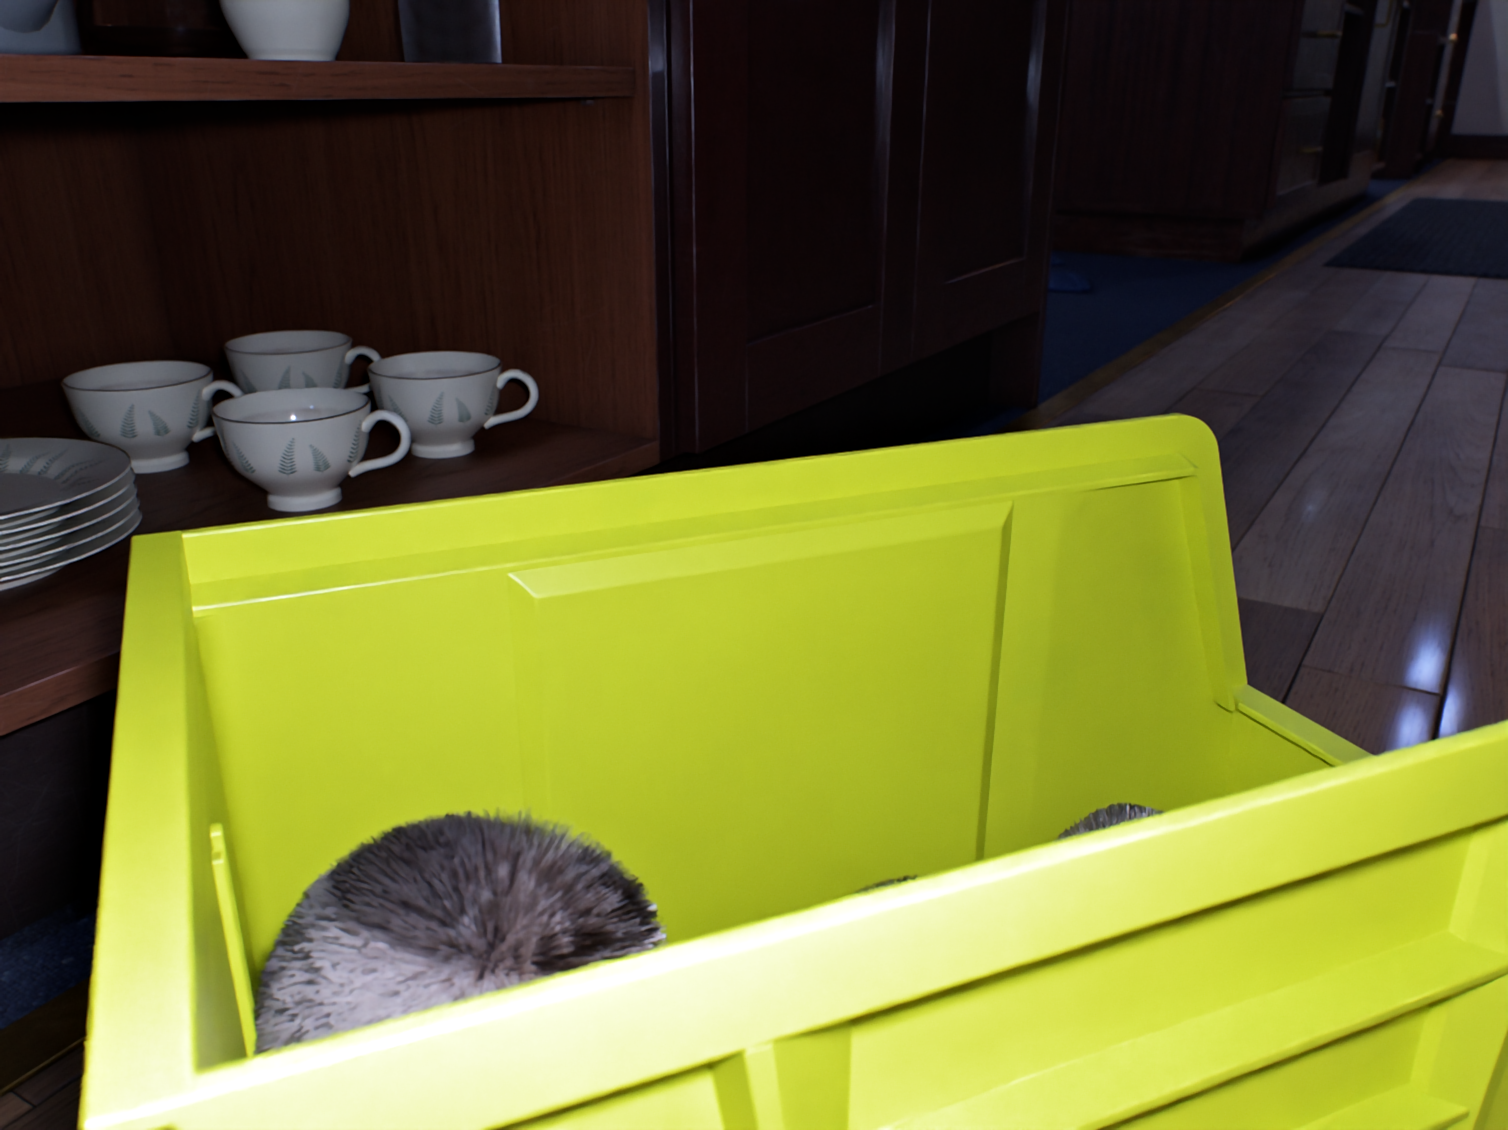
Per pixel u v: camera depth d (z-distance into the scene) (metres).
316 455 0.730
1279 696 0.841
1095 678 0.538
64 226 1.066
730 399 0.948
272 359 0.895
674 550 0.430
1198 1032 0.283
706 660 0.445
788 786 0.479
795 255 1.006
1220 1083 0.301
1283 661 0.892
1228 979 0.287
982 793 0.524
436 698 0.413
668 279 0.883
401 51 0.922
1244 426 1.504
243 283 1.094
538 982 0.190
